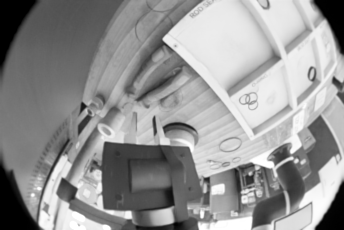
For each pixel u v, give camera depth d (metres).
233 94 0.167
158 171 0.086
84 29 0.089
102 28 0.125
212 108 0.224
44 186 0.179
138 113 0.259
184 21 0.107
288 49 0.095
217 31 0.126
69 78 0.136
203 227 1.680
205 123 0.253
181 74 0.155
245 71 0.157
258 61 0.139
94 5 0.065
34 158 0.080
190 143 0.246
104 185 0.068
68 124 0.330
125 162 0.091
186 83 0.196
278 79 0.147
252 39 0.119
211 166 0.395
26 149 0.053
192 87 0.200
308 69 0.101
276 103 0.180
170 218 0.068
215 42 0.138
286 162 0.350
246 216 1.254
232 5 0.091
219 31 0.125
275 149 0.430
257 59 0.138
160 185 0.083
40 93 0.073
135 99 0.233
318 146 0.732
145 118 0.267
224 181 1.746
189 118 0.249
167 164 0.096
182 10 0.115
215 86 0.161
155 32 0.143
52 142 0.228
